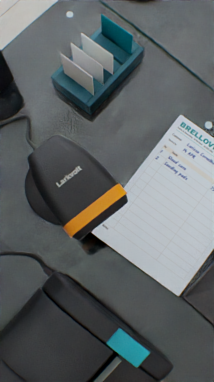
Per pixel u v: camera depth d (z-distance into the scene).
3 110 0.711
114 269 0.668
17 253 0.655
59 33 0.735
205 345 0.646
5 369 0.516
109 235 0.665
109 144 0.700
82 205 0.490
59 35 0.734
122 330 0.525
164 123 0.706
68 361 0.518
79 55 0.638
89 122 0.707
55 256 0.671
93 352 0.522
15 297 0.661
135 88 0.716
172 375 0.639
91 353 0.521
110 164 0.695
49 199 0.495
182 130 0.692
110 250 0.672
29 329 0.527
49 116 0.709
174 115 0.708
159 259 0.659
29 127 0.692
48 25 0.738
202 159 0.684
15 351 0.520
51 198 0.493
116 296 0.661
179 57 0.726
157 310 0.657
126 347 0.520
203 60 0.725
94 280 0.665
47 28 0.737
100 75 0.649
